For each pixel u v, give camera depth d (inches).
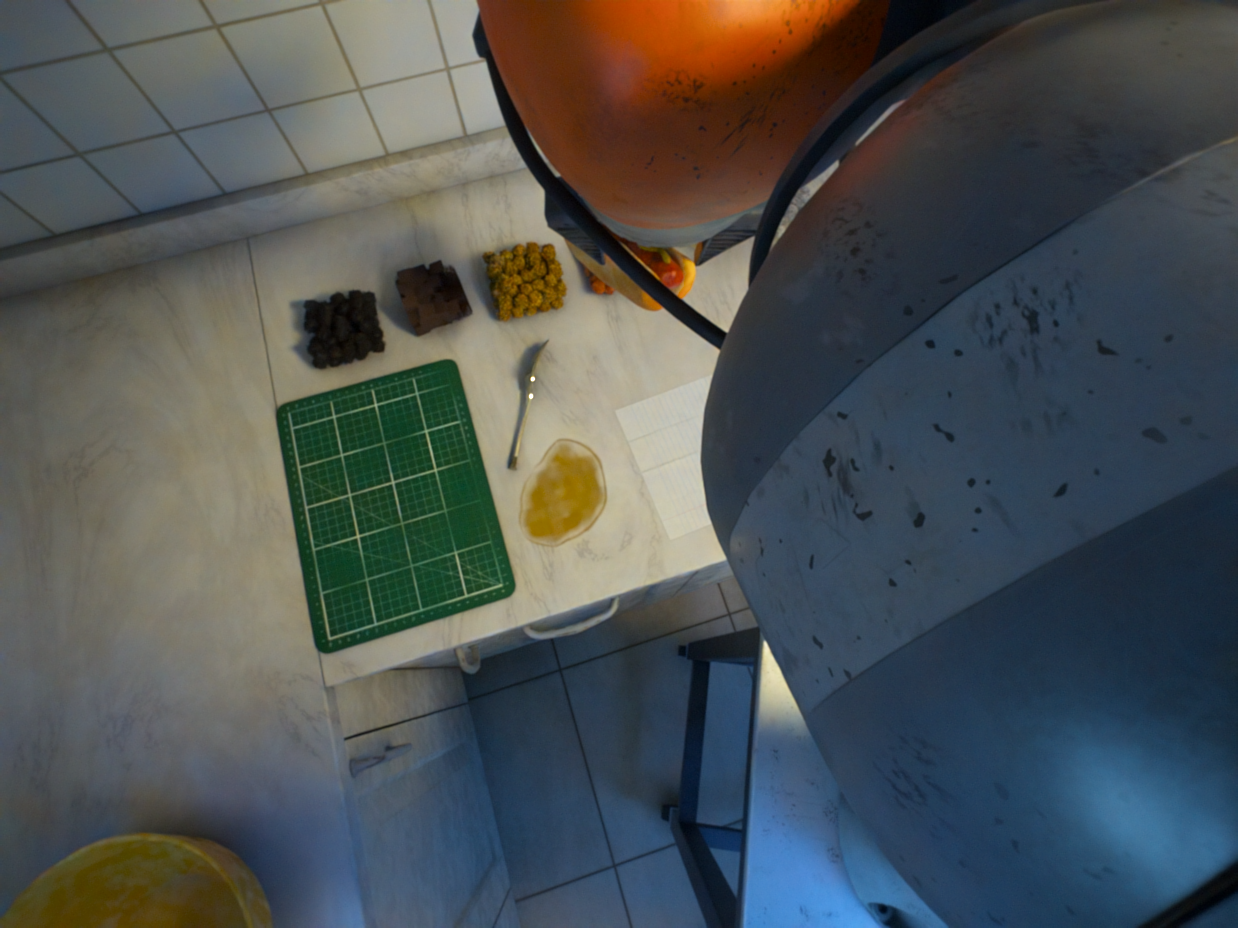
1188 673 2.56
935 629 3.24
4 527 29.25
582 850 56.86
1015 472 3.03
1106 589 2.73
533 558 29.02
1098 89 3.42
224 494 29.78
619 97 6.58
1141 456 2.74
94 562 28.82
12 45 23.16
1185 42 3.49
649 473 30.22
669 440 30.71
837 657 3.85
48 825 25.75
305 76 27.47
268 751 26.60
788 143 7.72
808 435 3.92
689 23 6.15
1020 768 3.03
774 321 4.24
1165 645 2.60
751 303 4.64
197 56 25.41
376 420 30.78
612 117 6.79
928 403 3.36
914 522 3.36
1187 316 2.81
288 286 33.01
